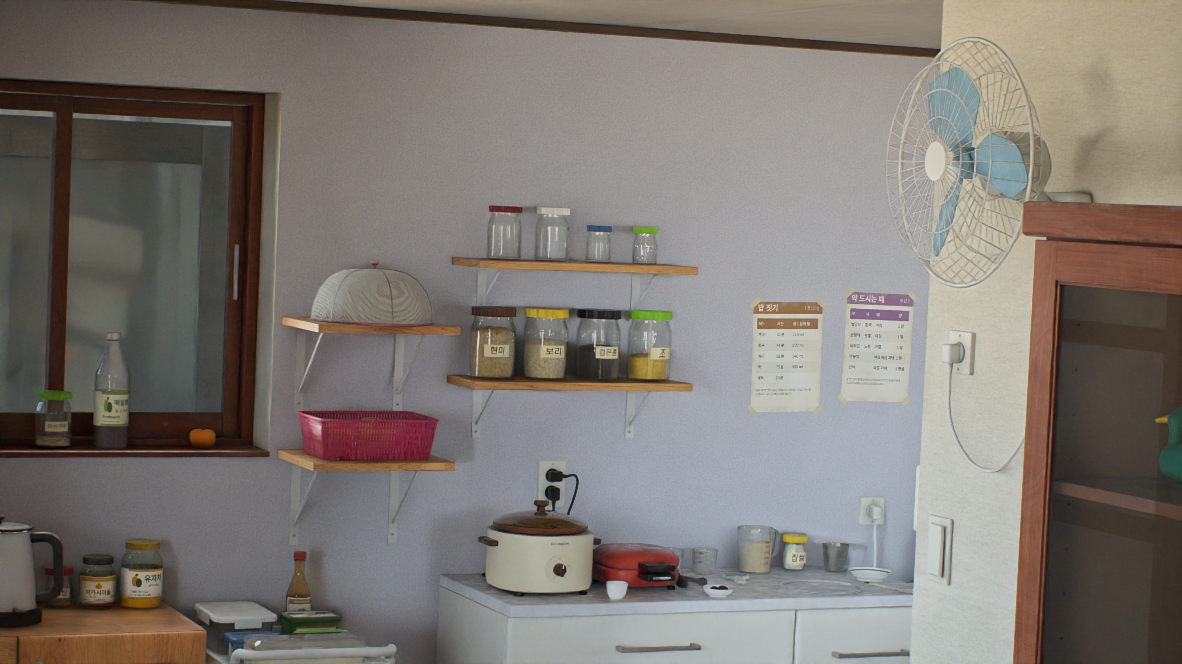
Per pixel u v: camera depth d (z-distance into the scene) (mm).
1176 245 3295
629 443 6660
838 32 6409
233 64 6163
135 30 6061
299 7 6162
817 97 6810
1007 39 4399
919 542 4640
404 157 6355
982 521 4447
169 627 5810
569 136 6530
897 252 6943
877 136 6892
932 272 4172
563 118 6520
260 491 6267
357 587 6386
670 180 6653
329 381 6318
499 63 6439
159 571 6057
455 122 6402
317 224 6277
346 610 6379
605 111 6565
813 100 6806
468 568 6503
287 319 6212
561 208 6374
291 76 6223
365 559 6389
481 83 6423
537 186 6504
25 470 6031
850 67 6844
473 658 6235
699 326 6717
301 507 6244
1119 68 4096
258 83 6191
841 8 5630
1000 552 4393
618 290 6616
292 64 6222
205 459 6205
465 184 6425
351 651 5758
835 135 6840
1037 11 4315
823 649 6379
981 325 4460
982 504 4448
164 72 6097
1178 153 3950
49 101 6139
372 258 6340
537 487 6562
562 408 6576
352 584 6380
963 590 4500
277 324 6254
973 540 4473
